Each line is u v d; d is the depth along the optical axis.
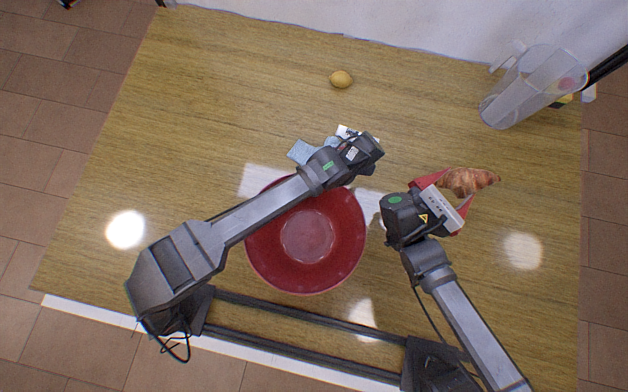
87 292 0.746
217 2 0.942
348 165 0.484
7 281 1.591
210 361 1.495
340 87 0.877
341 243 0.750
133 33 1.998
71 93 1.881
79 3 2.061
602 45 0.768
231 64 0.917
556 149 0.847
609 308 1.562
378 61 0.921
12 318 1.544
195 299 0.714
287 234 0.779
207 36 0.943
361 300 0.743
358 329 0.710
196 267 0.377
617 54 0.767
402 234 0.469
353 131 0.573
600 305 1.566
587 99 1.061
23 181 1.733
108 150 0.844
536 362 0.708
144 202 0.805
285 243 0.773
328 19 0.897
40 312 1.552
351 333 0.723
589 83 0.860
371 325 0.728
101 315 0.735
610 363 1.496
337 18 0.891
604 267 1.615
